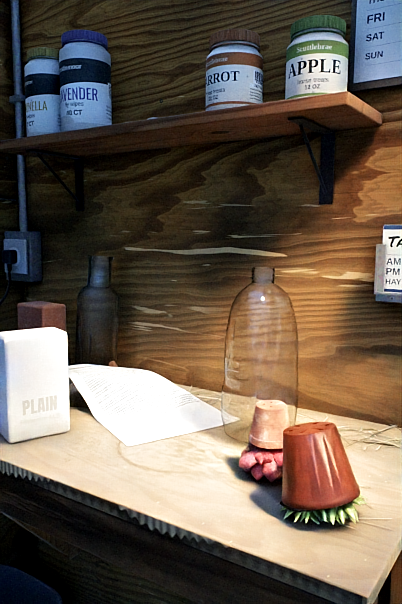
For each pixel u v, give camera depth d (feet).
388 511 2.065
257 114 2.632
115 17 3.748
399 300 2.772
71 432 2.863
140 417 3.067
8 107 4.777
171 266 3.722
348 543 1.849
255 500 2.144
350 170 2.966
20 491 2.445
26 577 4.451
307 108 2.490
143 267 3.861
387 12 2.717
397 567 2.940
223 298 3.516
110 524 2.152
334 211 3.042
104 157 3.949
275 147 3.196
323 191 3.026
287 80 2.737
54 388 2.779
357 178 2.950
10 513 2.522
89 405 3.133
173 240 3.687
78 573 4.647
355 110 2.497
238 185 3.362
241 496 2.176
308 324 3.206
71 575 4.703
